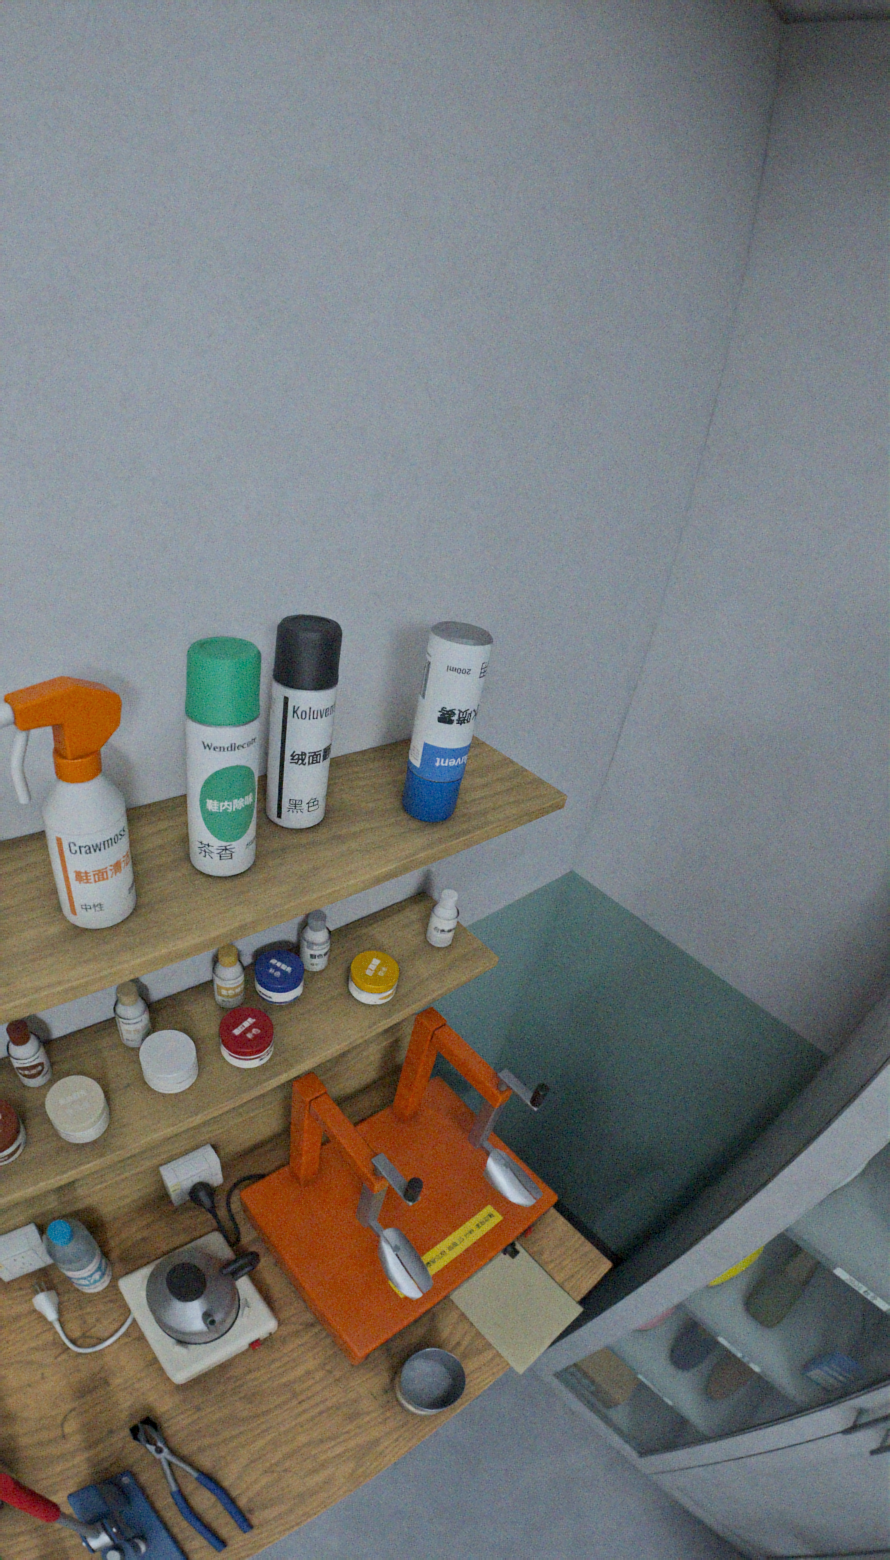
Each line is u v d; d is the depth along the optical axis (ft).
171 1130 1.891
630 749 3.855
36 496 1.299
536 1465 3.269
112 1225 2.520
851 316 2.244
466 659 1.800
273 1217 2.540
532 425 2.208
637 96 1.643
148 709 1.782
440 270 1.648
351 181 1.336
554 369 2.134
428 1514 2.874
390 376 1.748
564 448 2.376
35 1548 1.111
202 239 1.216
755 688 3.152
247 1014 2.245
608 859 4.156
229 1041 2.124
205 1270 2.107
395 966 2.592
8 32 0.663
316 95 1.136
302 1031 2.361
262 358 1.483
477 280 1.742
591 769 3.853
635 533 2.981
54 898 1.489
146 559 1.566
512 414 2.122
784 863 3.201
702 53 1.658
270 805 1.921
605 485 2.653
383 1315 2.211
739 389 2.789
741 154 2.110
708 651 3.318
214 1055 2.184
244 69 1.002
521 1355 2.276
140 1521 1.331
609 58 1.485
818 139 1.974
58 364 1.177
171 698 1.817
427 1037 2.732
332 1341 2.255
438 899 3.385
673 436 2.812
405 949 2.852
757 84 1.913
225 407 1.494
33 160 0.882
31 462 1.252
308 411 1.648
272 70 1.037
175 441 1.457
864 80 1.657
